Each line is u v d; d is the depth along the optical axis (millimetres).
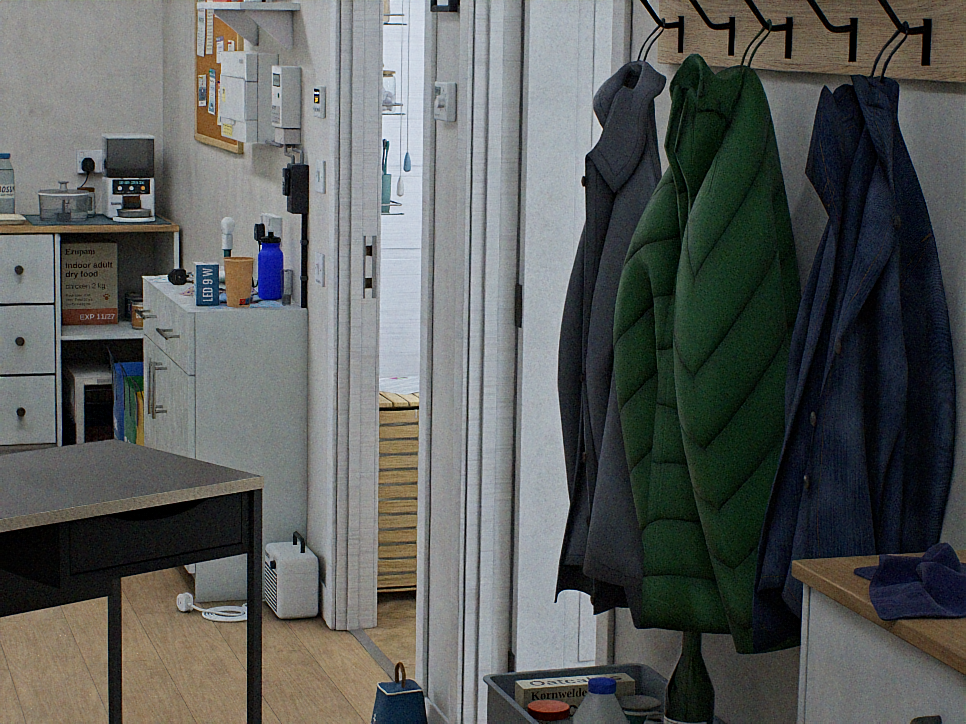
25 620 6015
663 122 3602
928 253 2699
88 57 8481
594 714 3255
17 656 5678
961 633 2254
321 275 5985
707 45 3370
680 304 2942
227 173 7320
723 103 3045
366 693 5421
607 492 3449
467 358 4703
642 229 3168
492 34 4592
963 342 2686
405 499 6248
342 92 5752
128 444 4439
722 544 2954
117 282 8423
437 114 4793
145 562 4001
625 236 3445
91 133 8528
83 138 8522
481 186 4646
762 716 3290
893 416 2684
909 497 2779
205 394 6147
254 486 4143
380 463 6197
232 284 6170
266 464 6228
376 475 5945
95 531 3916
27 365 8094
